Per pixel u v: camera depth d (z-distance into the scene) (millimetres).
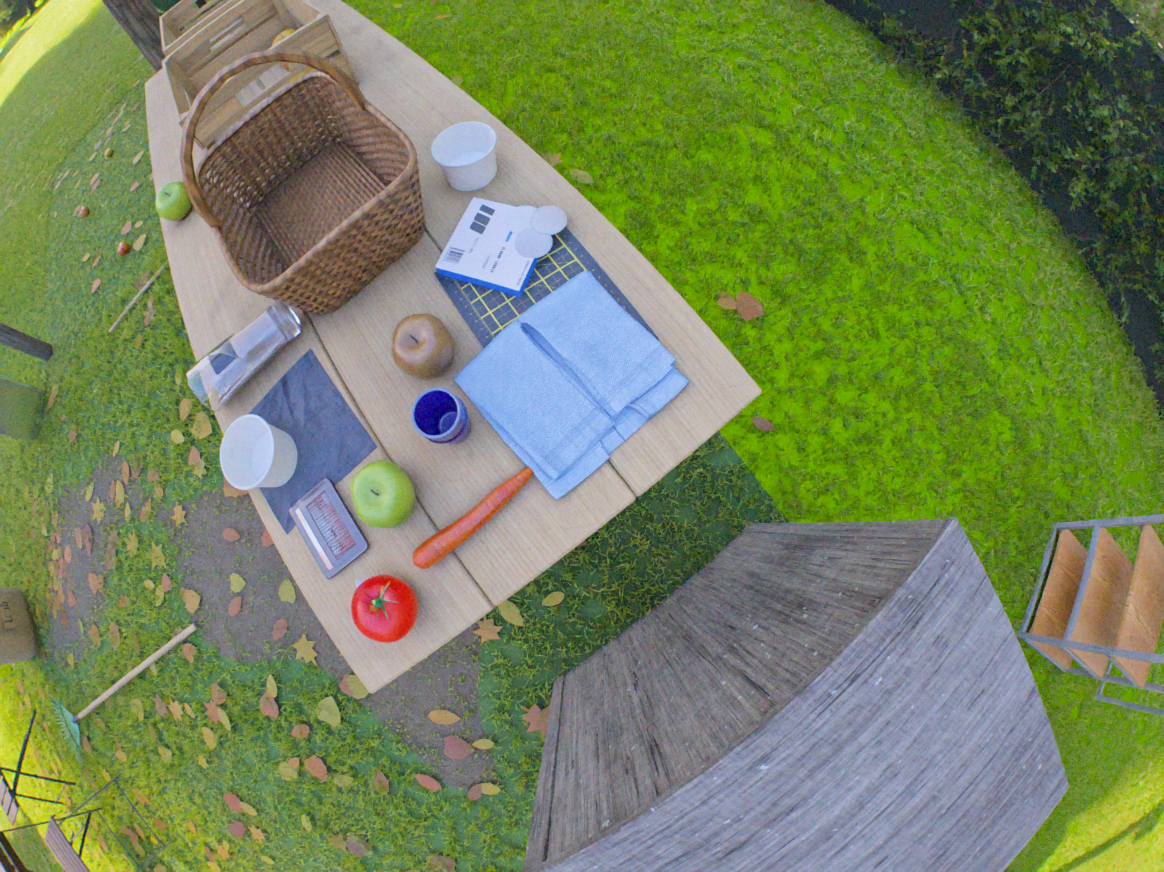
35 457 1261
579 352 512
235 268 407
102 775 960
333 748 1097
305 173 586
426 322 474
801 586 671
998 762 375
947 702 403
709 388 523
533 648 1173
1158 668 986
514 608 1177
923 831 363
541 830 473
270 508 495
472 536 492
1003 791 363
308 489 499
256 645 1154
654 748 532
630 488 508
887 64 1645
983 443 1256
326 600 475
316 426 514
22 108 2212
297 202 574
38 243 1515
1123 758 906
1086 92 878
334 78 390
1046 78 1033
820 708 410
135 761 1017
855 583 546
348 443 510
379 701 1134
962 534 444
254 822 1004
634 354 519
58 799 880
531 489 501
